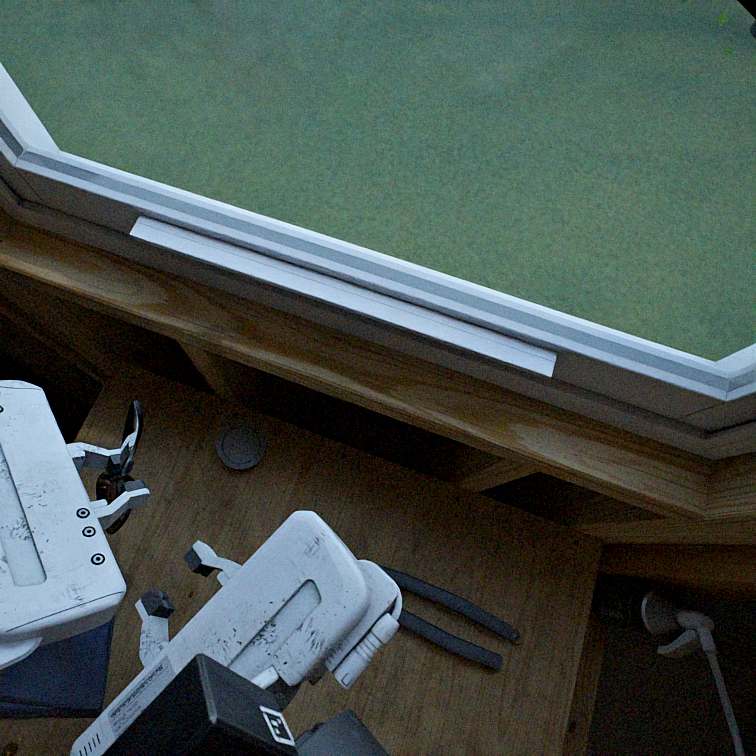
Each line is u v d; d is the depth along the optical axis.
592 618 0.644
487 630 0.573
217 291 0.457
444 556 0.600
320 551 0.239
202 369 0.556
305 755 0.177
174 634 0.573
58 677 0.552
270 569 0.244
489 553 0.600
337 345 0.439
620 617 0.568
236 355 0.455
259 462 0.616
